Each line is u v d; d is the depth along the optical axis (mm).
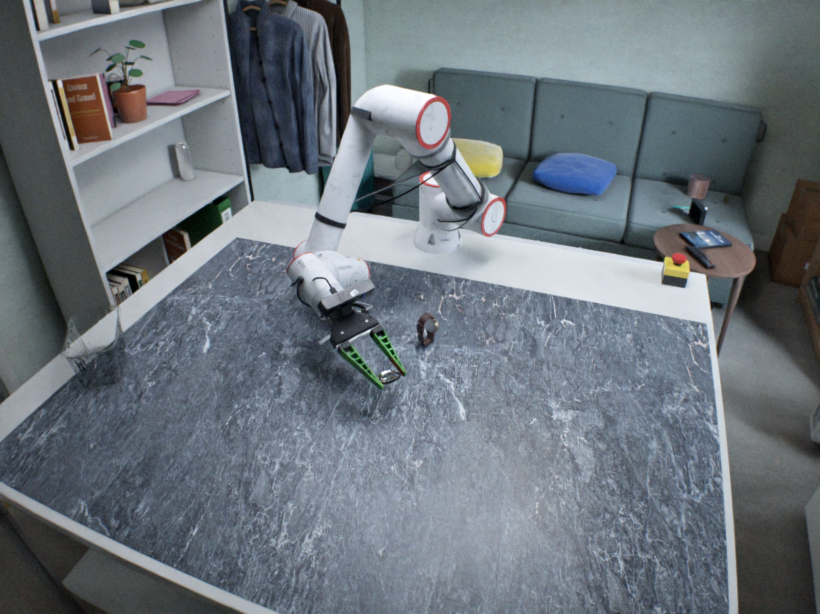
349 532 953
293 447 1110
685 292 1557
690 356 1329
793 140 3010
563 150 3334
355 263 1349
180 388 1244
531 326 1432
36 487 1004
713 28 2876
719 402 1199
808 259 2935
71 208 1573
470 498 1012
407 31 3525
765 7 2715
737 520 1834
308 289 1237
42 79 1347
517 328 1425
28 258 1750
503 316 1467
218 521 965
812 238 2871
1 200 1612
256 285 1589
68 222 1613
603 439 1122
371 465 1075
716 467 1051
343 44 2431
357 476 1053
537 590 861
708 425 1143
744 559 1707
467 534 950
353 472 1061
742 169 2996
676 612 816
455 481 1043
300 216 1944
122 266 1951
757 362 2521
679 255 1571
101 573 1447
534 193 3018
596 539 935
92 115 1586
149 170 2146
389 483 1040
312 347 1366
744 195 3285
